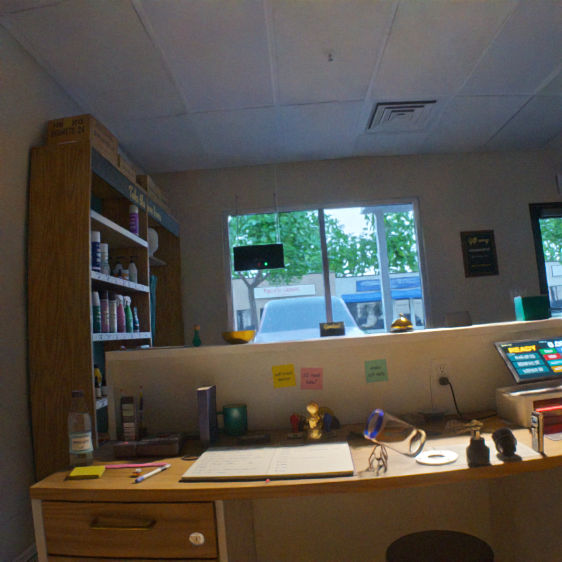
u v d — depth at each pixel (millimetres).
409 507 1490
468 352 1553
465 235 4006
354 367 1557
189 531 954
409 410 1533
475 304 3945
